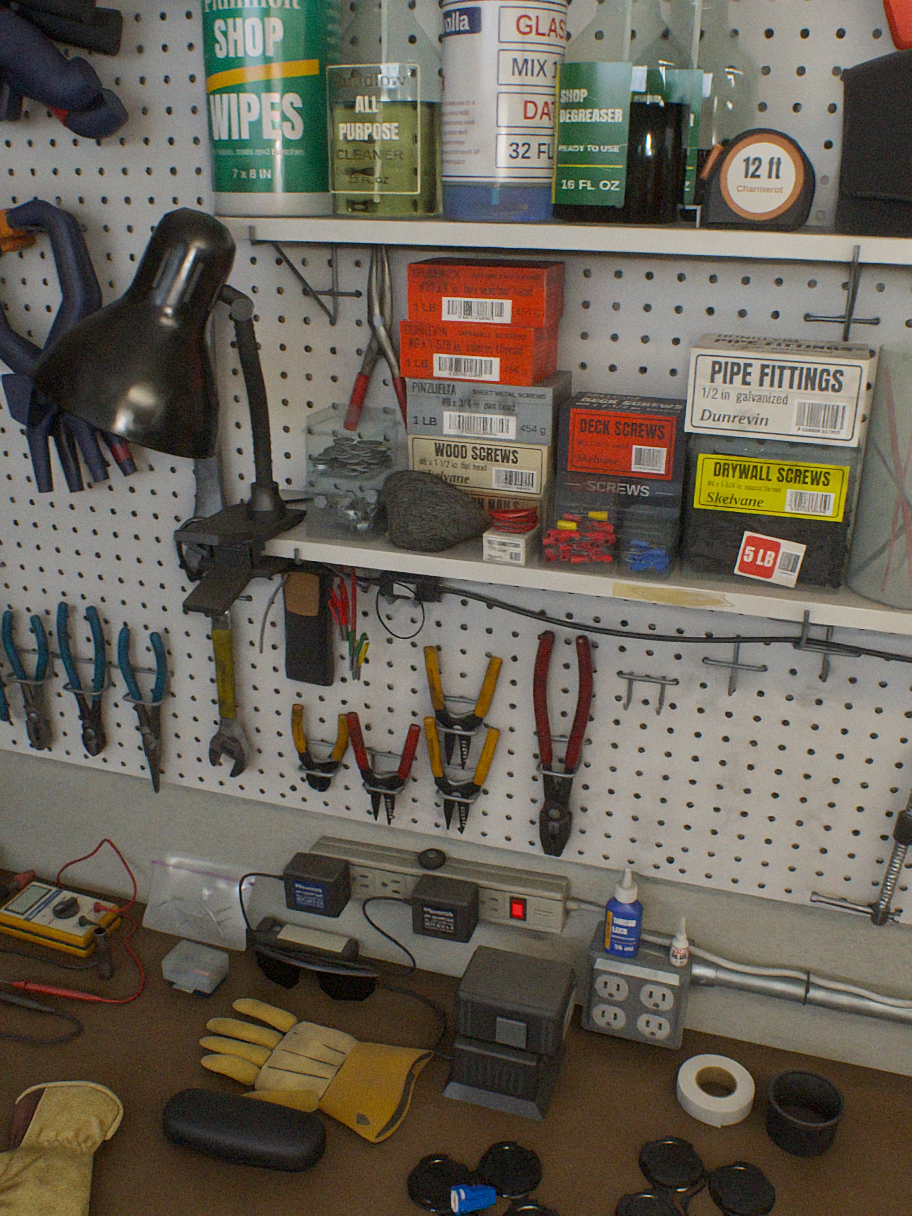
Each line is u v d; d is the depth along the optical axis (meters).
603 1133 1.032
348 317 0.967
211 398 0.813
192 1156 1.001
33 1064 1.102
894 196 0.674
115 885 1.359
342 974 1.178
